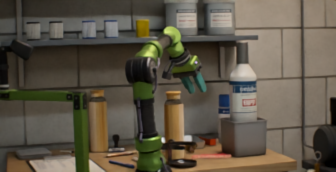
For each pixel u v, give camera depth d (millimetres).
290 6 2559
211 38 2220
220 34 2288
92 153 2222
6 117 2268
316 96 2620
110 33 2203
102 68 2357
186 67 1896
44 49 2292
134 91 1586
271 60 2550
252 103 2100
